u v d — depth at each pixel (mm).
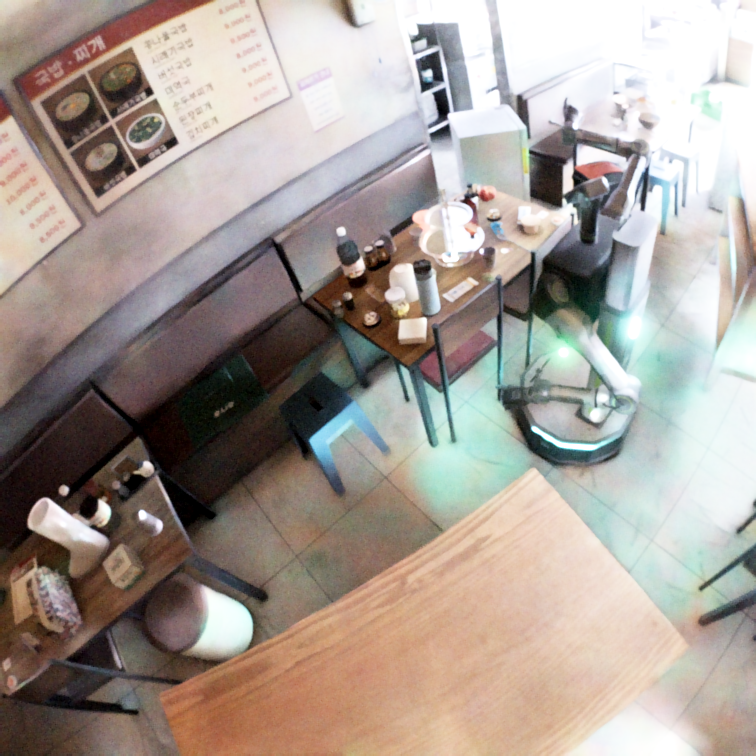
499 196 2301
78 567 1430
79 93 1284
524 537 1051
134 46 1315
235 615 1816
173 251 1959
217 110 1706
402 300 1866
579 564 970
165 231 1881
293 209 2270
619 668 792
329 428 1981
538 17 2535
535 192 3401
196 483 2258
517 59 2655
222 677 990
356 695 907
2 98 1080
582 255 1343
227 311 2231
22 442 1801
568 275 1339
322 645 1002
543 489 1114
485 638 926
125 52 1307
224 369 2380
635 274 1234
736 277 1741
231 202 2025
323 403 2036
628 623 848
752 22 3831
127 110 1455
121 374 1988
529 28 2549
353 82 2061
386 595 1049
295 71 1840
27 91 1136
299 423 2000
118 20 1207
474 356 2009
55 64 1151
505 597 973
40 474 1891
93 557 1466
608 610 882
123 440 2206
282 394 2358
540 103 2919
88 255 1685
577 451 1874
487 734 785
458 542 1089
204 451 2190
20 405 1751
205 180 1878
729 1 3948
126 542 1529
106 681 1440
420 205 2721
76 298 1739
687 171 2770
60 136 1328
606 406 1429
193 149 1740
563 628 889
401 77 2214
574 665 829
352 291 2080
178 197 1837
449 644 938
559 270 1355
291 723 888
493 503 1129
